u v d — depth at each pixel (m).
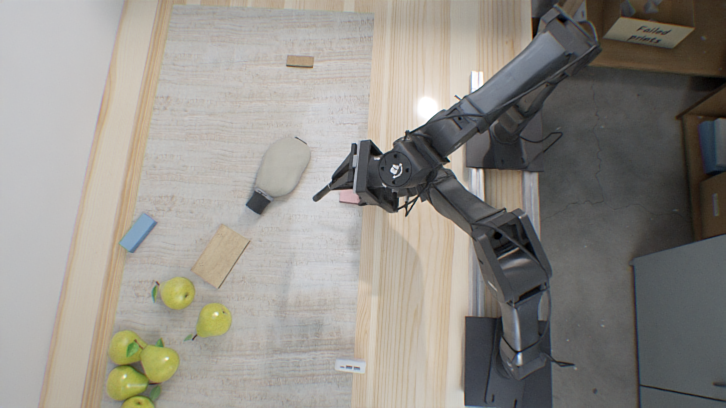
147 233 1.115
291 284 1.093
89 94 1.158
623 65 1.952
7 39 0.878
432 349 1.056
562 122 2.061
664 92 2.096
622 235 1.935
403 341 1.061
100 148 1.180
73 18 1.073
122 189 1.153
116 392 0.969
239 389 1.036
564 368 1.806
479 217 0.744
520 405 0.982
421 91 1.214
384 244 1.116
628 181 1.992
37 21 0.956
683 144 2.033
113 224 1.131
